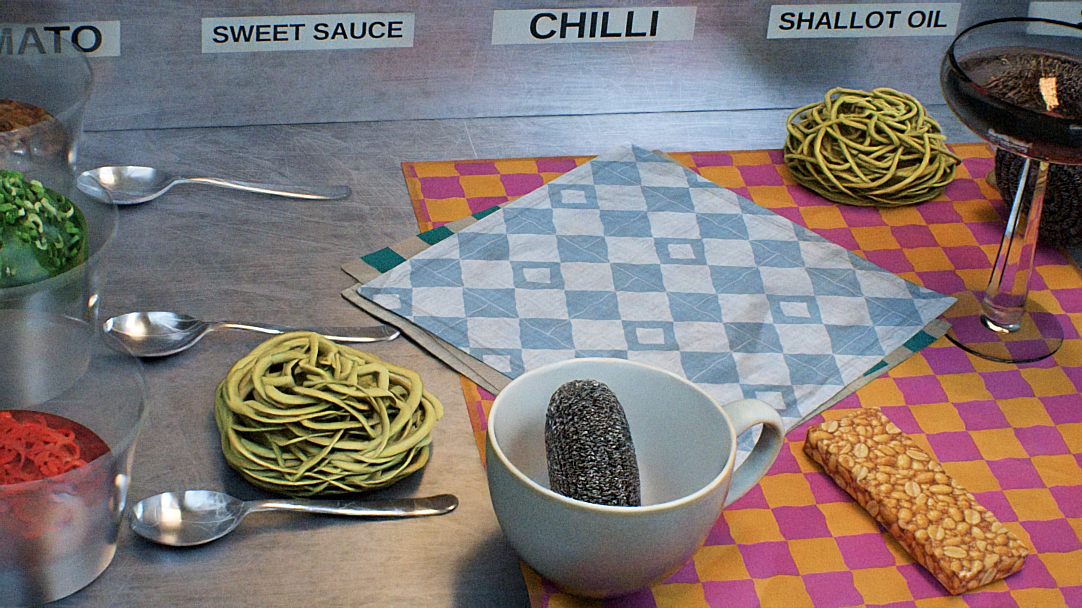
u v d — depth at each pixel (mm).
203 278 1145
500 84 1294
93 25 1219
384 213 1210
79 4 1210
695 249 1198
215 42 1240
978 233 1242
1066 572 1003
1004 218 1258
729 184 1264
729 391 1093
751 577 984
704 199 1241
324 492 1001
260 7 1235
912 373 1124
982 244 1233
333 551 977
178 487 1005
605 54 1297
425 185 1236
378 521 997
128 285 1134
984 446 1078
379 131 1283
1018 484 1055
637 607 961
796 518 1021
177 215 1192
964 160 1309
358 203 1217
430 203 1221
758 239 1211
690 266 1183
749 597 973
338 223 1198
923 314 1162
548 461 956
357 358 1031
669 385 979
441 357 1100
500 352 1104
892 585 987
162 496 983
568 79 1302
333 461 994
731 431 946
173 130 1266
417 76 1280
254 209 1203
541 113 1311
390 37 1261
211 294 1133
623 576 923
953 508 1011
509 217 1209
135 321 1095
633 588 935
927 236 1235
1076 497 1050
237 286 1141
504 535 950
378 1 1248
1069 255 1231
